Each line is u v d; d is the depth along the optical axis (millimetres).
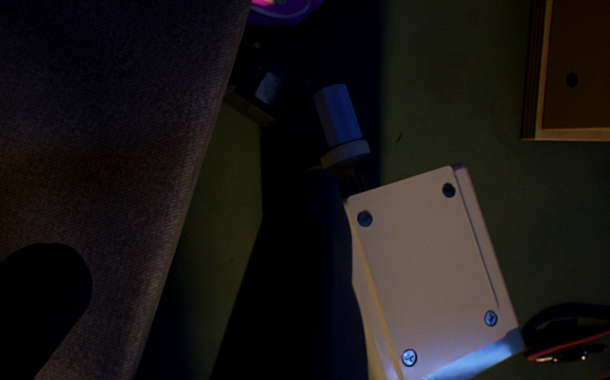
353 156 140
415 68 237
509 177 274
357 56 222
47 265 87
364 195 127
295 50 209
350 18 218
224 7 150
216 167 202
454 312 131
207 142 156
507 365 297
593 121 232
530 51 263
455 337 129
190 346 209
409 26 232
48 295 86
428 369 125
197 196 201
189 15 148
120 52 147
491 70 257
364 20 221
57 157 145
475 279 135
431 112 245
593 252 316
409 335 125
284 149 214
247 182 209
